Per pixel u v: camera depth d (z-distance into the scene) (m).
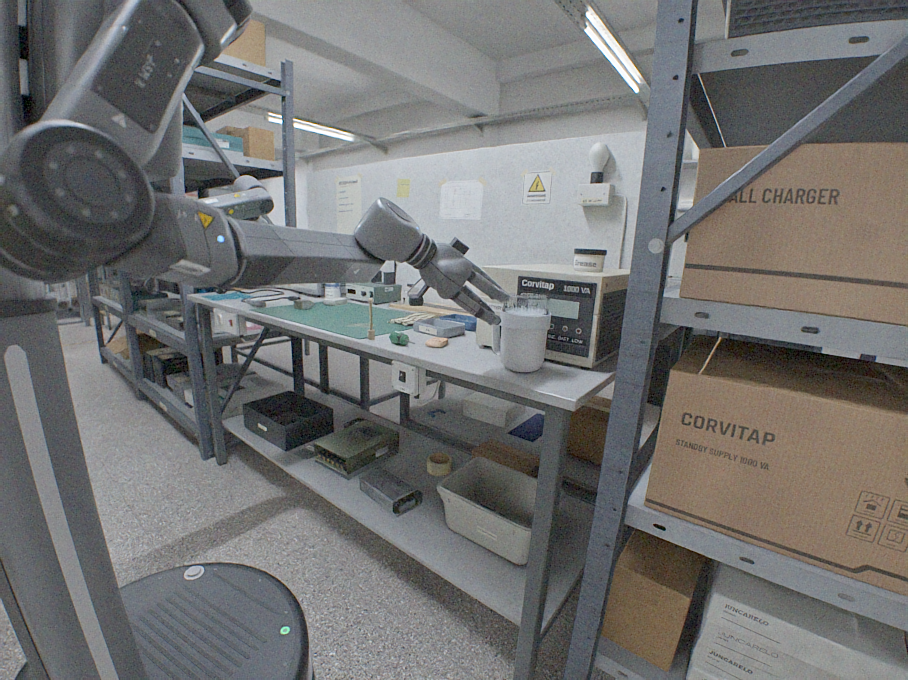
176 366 2.555
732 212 0.562
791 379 0.623
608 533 0.705
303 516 1.638
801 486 0.565
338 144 6.330
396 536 1.244
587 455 1.769
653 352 0.650
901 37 0.404
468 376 0.842
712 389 0.621
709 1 2.911
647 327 0.609
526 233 1.399
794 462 0.567
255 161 1.982
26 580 0.474
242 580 0.992
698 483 0.656
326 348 2.346
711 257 0.589
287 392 2.073
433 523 1.311
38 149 0.254
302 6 2.592
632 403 0.642
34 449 0.467
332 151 6.075
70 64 0.422
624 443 0.661
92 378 3.042
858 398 0.543
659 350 2.564
